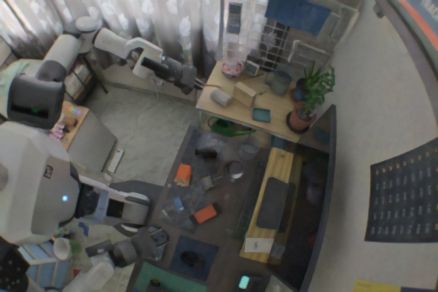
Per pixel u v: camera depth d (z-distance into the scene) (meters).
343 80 0.652
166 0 0.773
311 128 0.586
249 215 0.774
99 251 0.461
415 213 0.190
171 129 1.765
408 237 0.185
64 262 1.143
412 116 0.252
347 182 0.478
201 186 0.834
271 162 0.789
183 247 0.735
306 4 0.485
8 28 1.101
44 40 1.247
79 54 0.495
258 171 0.846
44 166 0.294
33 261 0.796
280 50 0.871
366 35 0.468
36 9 0.863
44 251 1.052
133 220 0.818
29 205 0.252
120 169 1.620
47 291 0.326
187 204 0.804
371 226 0.301
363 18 0.479
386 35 0.345
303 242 0.390
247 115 0.855
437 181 0.157
